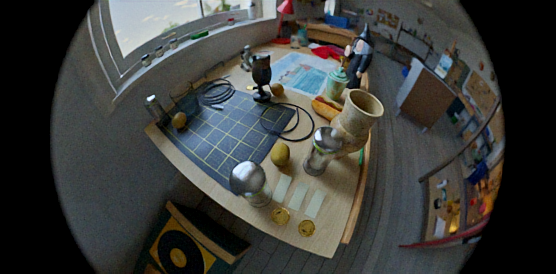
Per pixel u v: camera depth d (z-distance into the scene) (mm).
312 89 498
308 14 1391
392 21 2632
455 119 1476
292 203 263
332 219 239
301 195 272
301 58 690
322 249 202
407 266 434
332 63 671
